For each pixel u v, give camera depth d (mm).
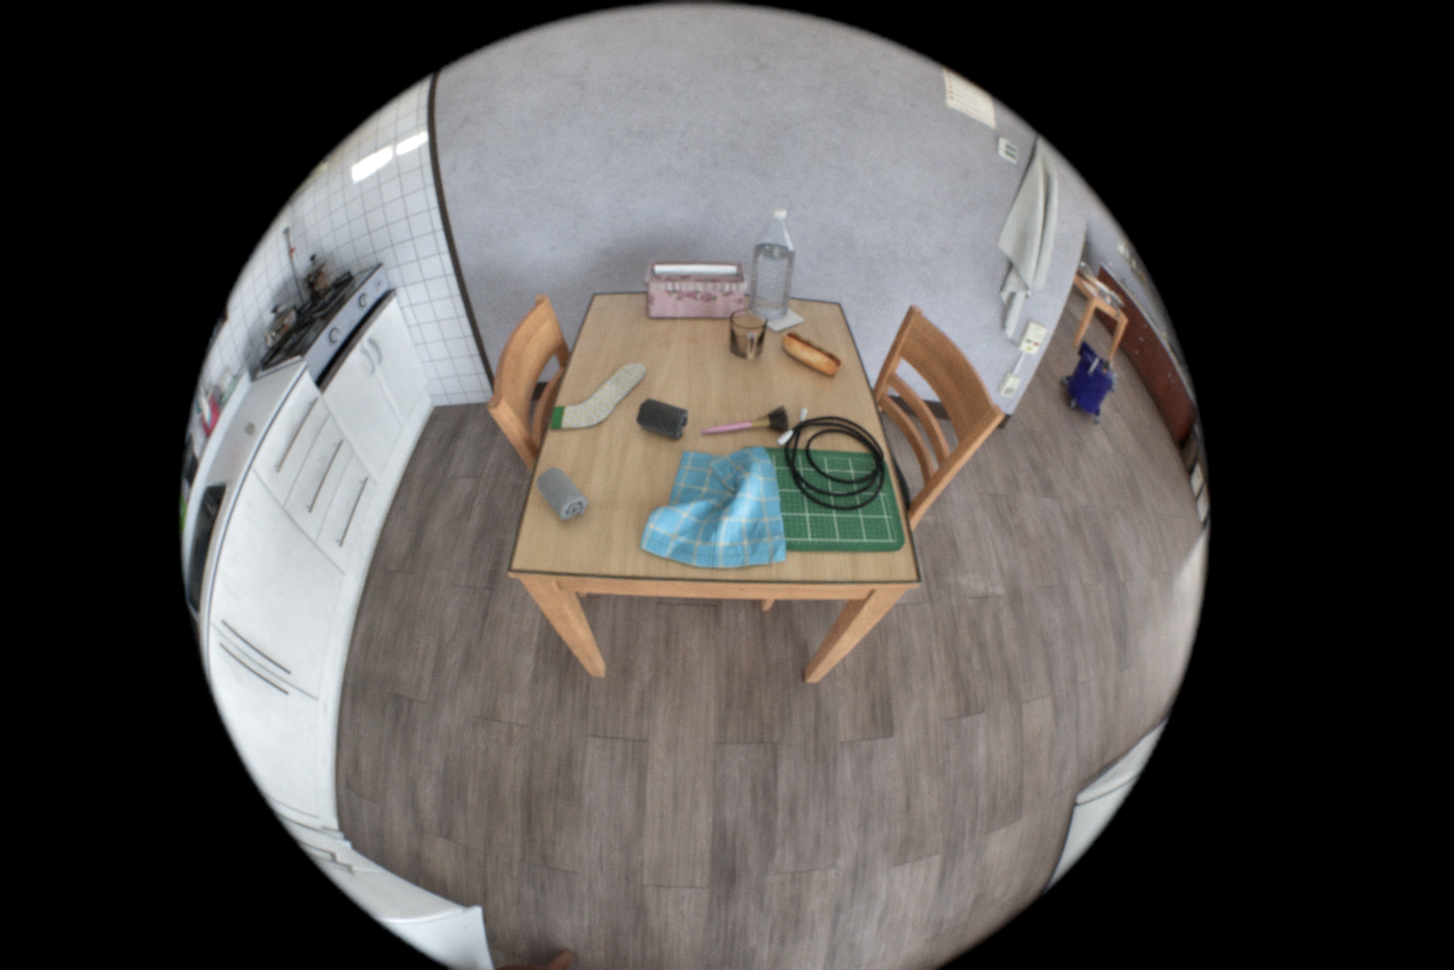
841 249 1368
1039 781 1075
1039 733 1187
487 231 1299
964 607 1489
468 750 1209
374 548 1585
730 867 1045
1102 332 3047
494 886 946
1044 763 1113
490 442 1886
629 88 873
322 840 648
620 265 1472
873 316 1593
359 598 1461
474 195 1159
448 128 872
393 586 1506
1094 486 1825
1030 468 1864
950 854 989
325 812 877
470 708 1287
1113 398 2340
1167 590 1431
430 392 1953
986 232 1165
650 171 1159
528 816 1109
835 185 1157
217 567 607
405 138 832
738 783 1197
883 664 1390
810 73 781
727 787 1191
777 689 1357
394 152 872
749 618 1485
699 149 1087
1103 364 1866
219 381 780
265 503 878
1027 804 1033
